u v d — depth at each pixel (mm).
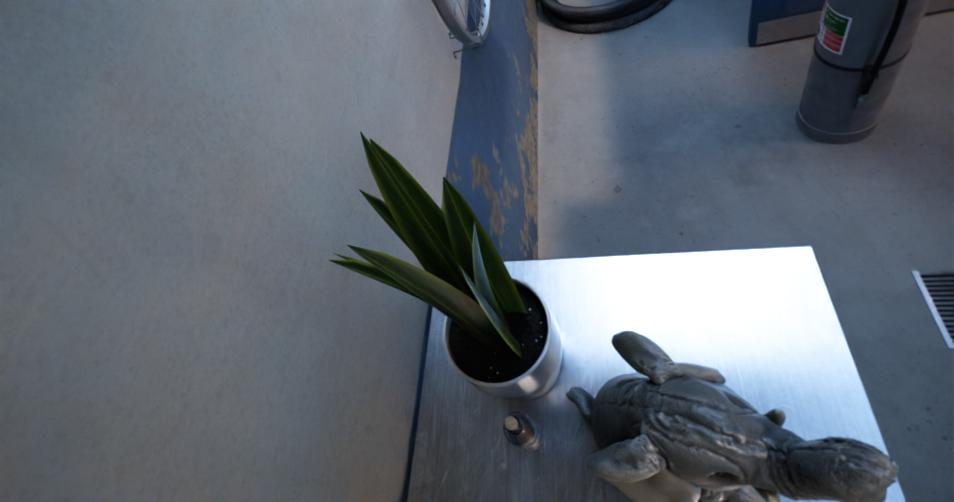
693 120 1774
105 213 355
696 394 419
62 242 326
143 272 375
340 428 570
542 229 1779
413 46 935
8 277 296
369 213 698
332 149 635
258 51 530
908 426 1086
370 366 646
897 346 1172
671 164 1709
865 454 317
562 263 766
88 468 322
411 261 800
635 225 1635
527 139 1831
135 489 348
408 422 718
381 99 782
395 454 673
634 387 503
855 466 316
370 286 674
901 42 1200
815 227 1398
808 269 617
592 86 2082
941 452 1042
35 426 298
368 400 631
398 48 869
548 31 2421
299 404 513
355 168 680
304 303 542
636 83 1988
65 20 348
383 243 723
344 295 614
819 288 600
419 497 657
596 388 642
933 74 1505
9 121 308
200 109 447
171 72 424
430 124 959
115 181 365
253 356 464
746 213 1503
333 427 559
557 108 2095
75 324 327
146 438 360
